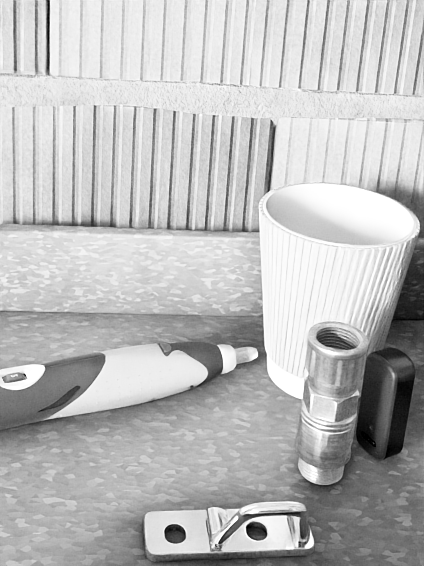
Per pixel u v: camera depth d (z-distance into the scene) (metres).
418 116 0.678
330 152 0.680
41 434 0.527
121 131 0.660
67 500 0.478
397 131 0.679
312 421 0.489
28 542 0.449
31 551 0.443
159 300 0.659
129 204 0.681
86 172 0.669
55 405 0.526
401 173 0.692
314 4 0.640
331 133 0.675
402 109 0.675
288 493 0.497
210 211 0.689
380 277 0.536
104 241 0.638
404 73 0.665
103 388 0.535
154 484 0.495
